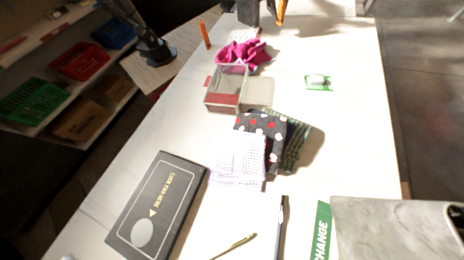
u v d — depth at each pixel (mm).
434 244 111
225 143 339
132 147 396
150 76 757
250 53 476
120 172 363
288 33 562
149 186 321
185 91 477
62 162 1254
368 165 295
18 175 1032
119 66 1834
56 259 285
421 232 120
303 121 365
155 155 374
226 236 269
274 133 303
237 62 470
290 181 301
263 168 295
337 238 241
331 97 390
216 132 383
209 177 324
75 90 1270
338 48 482
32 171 1094
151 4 1699
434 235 111
